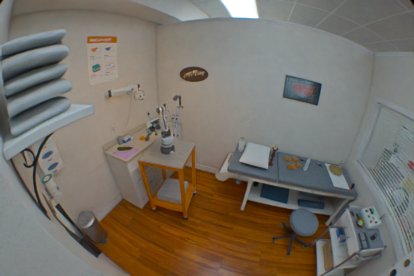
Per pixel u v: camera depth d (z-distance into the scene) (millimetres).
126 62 1579
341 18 1078
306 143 1840
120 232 1506
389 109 754
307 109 1644
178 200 1736
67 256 160
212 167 2650
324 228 1515
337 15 1060
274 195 1845
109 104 1537
